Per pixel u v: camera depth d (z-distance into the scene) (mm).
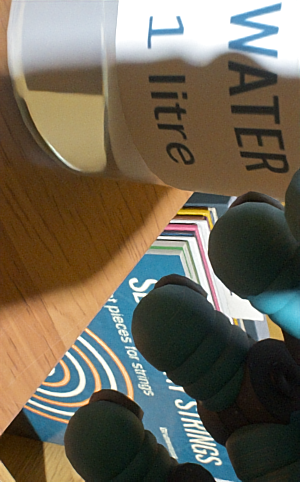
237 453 91
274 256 82
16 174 197
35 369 218
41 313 216
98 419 91
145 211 260
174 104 154
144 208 259
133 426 92
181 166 169
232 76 142
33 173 203
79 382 617
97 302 242
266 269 83
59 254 219
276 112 140
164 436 627
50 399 663
